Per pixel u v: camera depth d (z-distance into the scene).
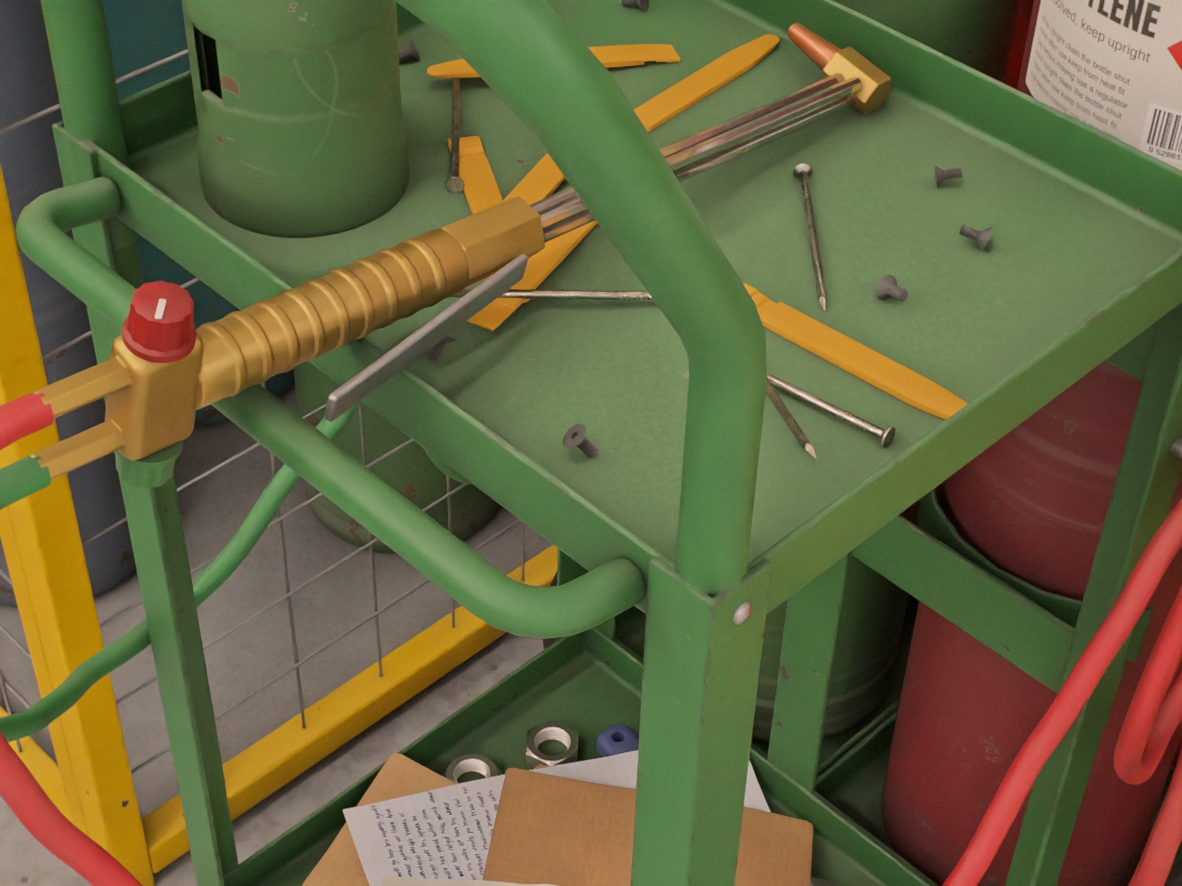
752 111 0.902
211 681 1.602
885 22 1.023
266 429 0.732
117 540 1.643
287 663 1.618
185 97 0.911
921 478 0.742
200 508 1.751
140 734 1.560
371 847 1.276
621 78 0.967
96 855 0.728
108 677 1.309
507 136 0.927
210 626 1.647
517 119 0.938
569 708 1.409
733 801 0.761
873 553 1.156
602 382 0.795
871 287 0.846
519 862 1.276
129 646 1.086
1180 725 1.213
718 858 0.779
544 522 0.726
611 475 0.754
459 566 0.678
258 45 0.802
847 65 0.938
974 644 1.163
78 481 1.574
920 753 1.263
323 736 1.528
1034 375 0.770
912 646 1.259
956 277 0.852
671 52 0.982
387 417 0.777
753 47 0.985
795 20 0.990
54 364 1.494
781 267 0.855
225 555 1.138
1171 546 0.893
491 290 0.779
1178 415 0.907
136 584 1.681
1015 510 1.082
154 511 1.002
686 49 0.988
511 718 1.401
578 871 1.277
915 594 1.145
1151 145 0.905
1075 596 1.095
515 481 0.727
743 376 0.604
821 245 0.868
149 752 1.546
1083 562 1.077
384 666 1.578
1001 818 0.913
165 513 1.050
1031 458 1.054
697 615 0.673
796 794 1.330
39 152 1.385
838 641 1.348
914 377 0.796
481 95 0.953
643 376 0.799
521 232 0.798
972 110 0.933
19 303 1.095
